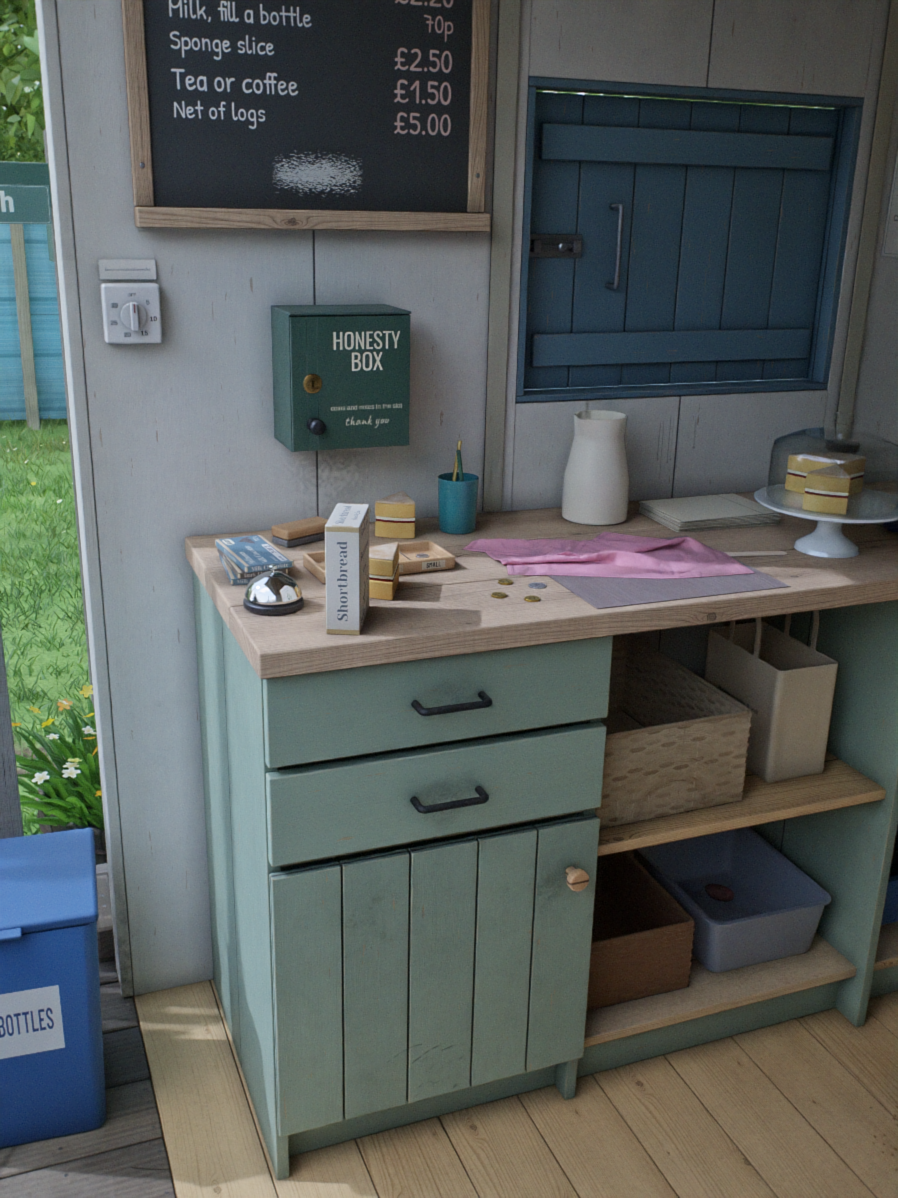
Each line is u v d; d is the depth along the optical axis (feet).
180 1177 6.039
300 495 6.756
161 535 6.530
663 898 7.124
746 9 6.836
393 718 5.349
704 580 6.016
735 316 7.628
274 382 6.450
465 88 6.342
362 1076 5.935
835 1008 7.428
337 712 5.233
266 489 6.671
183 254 6.112
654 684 7.324
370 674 5.235
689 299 7.466
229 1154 6.190
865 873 7.034
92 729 9.975
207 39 5.803
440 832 5.641
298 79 6.016
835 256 7.622
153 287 5.996
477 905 5.868
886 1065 6.947
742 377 7.793
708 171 7.237
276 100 6.009
